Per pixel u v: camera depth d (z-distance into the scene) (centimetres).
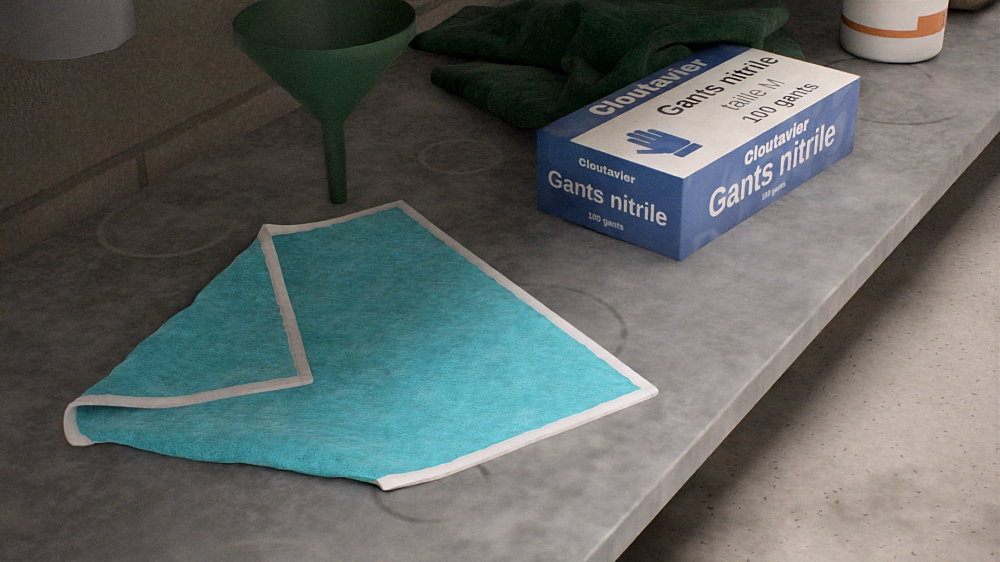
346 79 97.6
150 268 98.5
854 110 110.3
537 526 74.8
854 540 107.8
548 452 80.1
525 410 83.1
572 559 72.5
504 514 75.6
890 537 108.0
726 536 108.4
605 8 121.1
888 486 113.2
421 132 116.8
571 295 94.5
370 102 122.1
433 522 75.2
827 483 113.6
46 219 111.1
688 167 96.4
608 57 119.7
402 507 76.2
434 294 94.4
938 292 138.2
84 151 112.5
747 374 86.4
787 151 104.4
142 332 91.5
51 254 100.4
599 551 73.6
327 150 104.2
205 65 121.1
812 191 106.8
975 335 131.6
